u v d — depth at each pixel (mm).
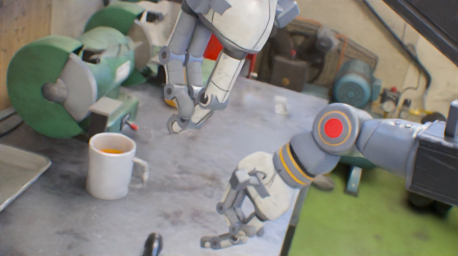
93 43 1203
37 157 1115
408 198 2960
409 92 3134
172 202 1113
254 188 809
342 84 2800
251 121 1484
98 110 1101
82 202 1062
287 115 1556
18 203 1026
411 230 2781
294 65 2894
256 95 1636
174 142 1318
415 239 2720
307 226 2655
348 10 3061
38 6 1339
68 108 1140
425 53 3042
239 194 857
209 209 1114
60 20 1453
